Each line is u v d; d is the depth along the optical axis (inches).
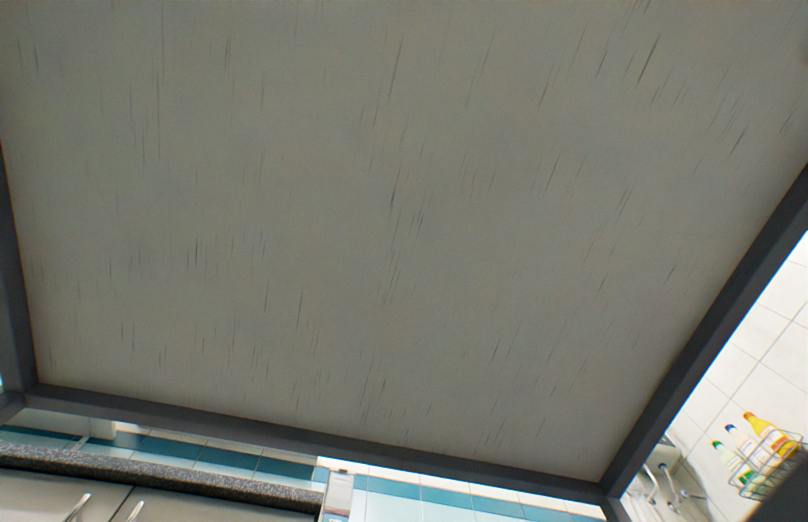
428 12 18.87
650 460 67.87
